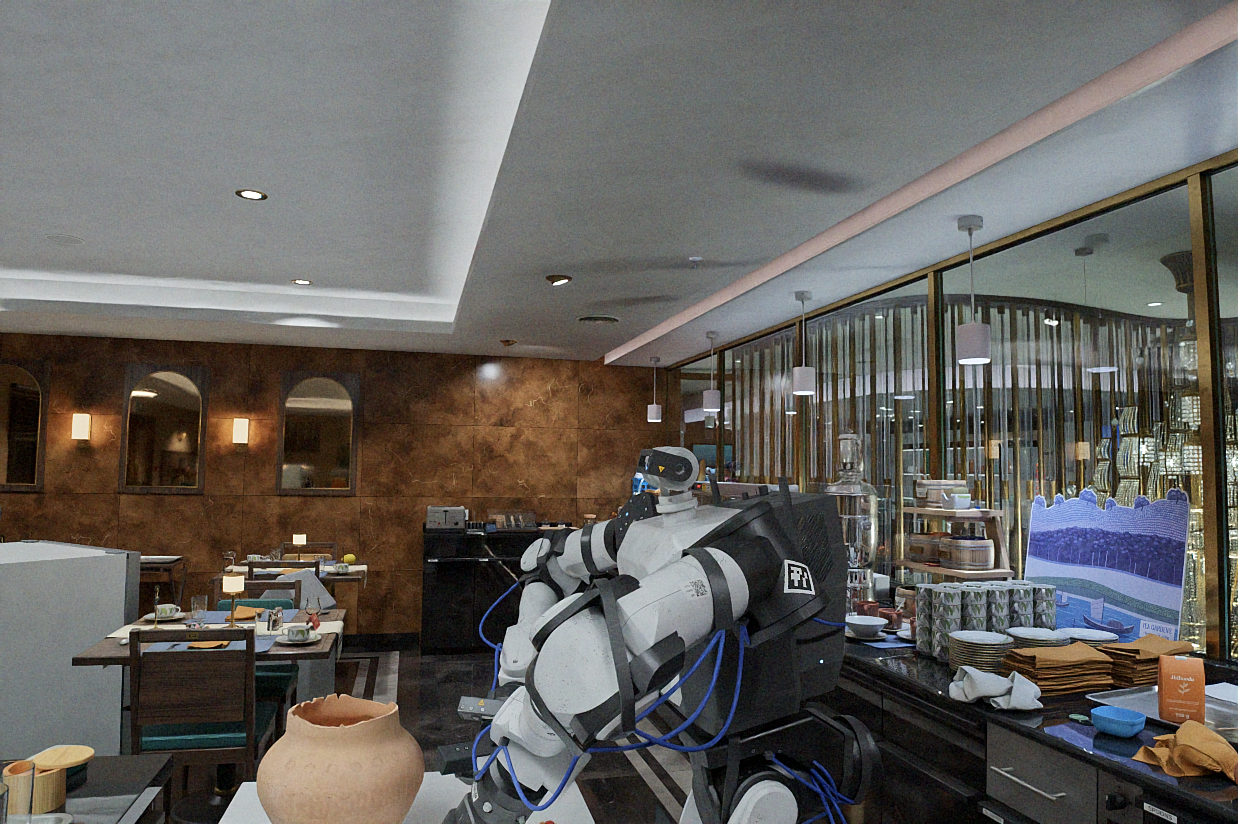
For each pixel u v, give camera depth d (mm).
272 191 3348
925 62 1764
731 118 2081
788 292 3988
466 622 5999
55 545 3919
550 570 1505
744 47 1723
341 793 1282
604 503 6785
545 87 1924
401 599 6288
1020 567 4015
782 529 945
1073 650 2095
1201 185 2194
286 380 6151
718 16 1604
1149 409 4501
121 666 3629
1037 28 1607
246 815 1528
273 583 3841
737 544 896
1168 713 1744
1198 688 1719
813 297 4092
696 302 4403
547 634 765
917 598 2478
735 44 1712
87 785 1286
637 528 1205
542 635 768
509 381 6641
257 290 5284
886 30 1638
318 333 5601
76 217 3695
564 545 1499
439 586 5965
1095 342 4332
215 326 5350
